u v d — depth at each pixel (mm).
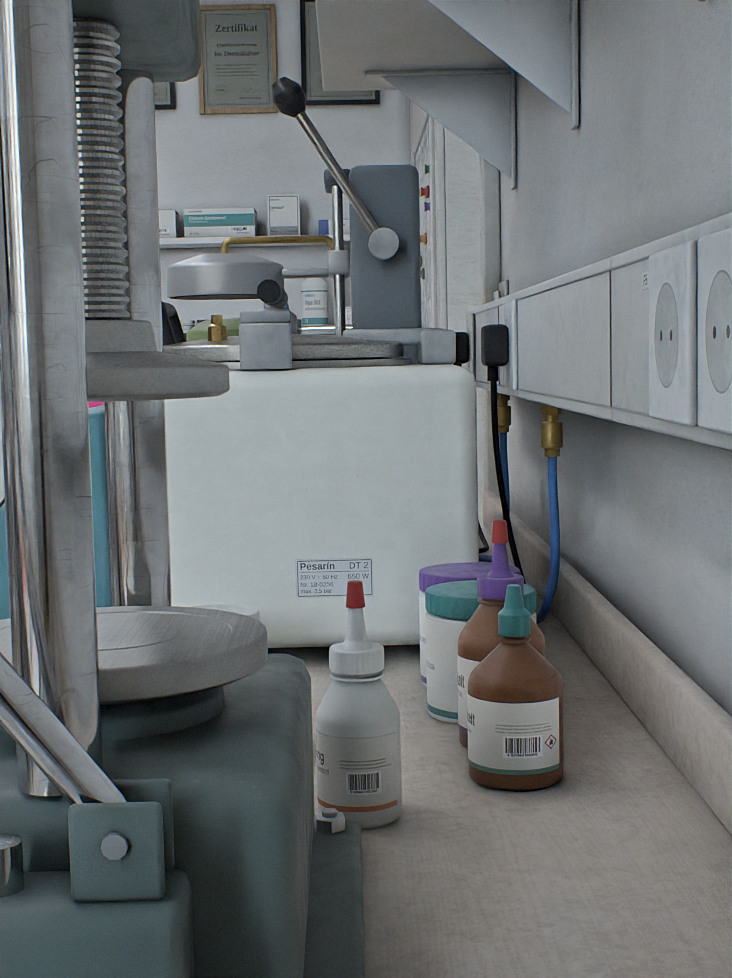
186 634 557
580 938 583
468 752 800
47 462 443
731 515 814
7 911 417
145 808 417
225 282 1502
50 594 447
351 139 4524
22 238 436
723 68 809
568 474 1416
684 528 929
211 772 475
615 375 833
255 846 453
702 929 589
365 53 1653
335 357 1143
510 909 615
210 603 1099
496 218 1969
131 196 625
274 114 4513
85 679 455
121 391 502
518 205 1770
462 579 993
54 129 436
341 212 1528
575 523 1379
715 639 856
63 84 438
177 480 1090
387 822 725
